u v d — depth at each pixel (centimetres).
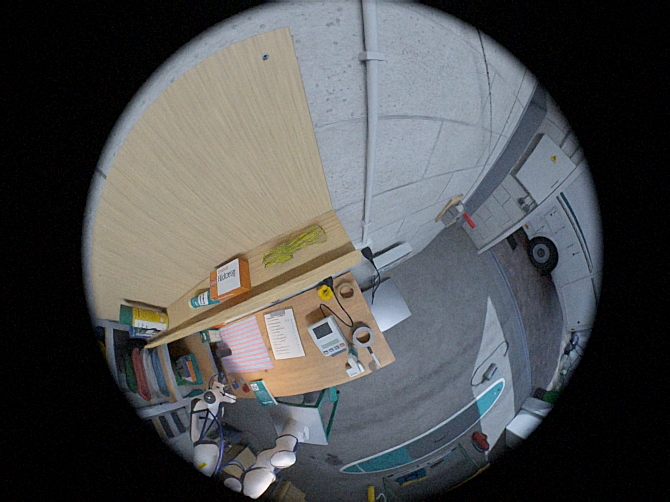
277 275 25.0
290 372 62.9
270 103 8.5
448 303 141.4
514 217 84.3
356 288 80.0
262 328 74.5
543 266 94.8
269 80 6.1
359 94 11.8
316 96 10.8
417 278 158.9
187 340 60.5
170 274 17.6
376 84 9.7
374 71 7.9
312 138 14.8
